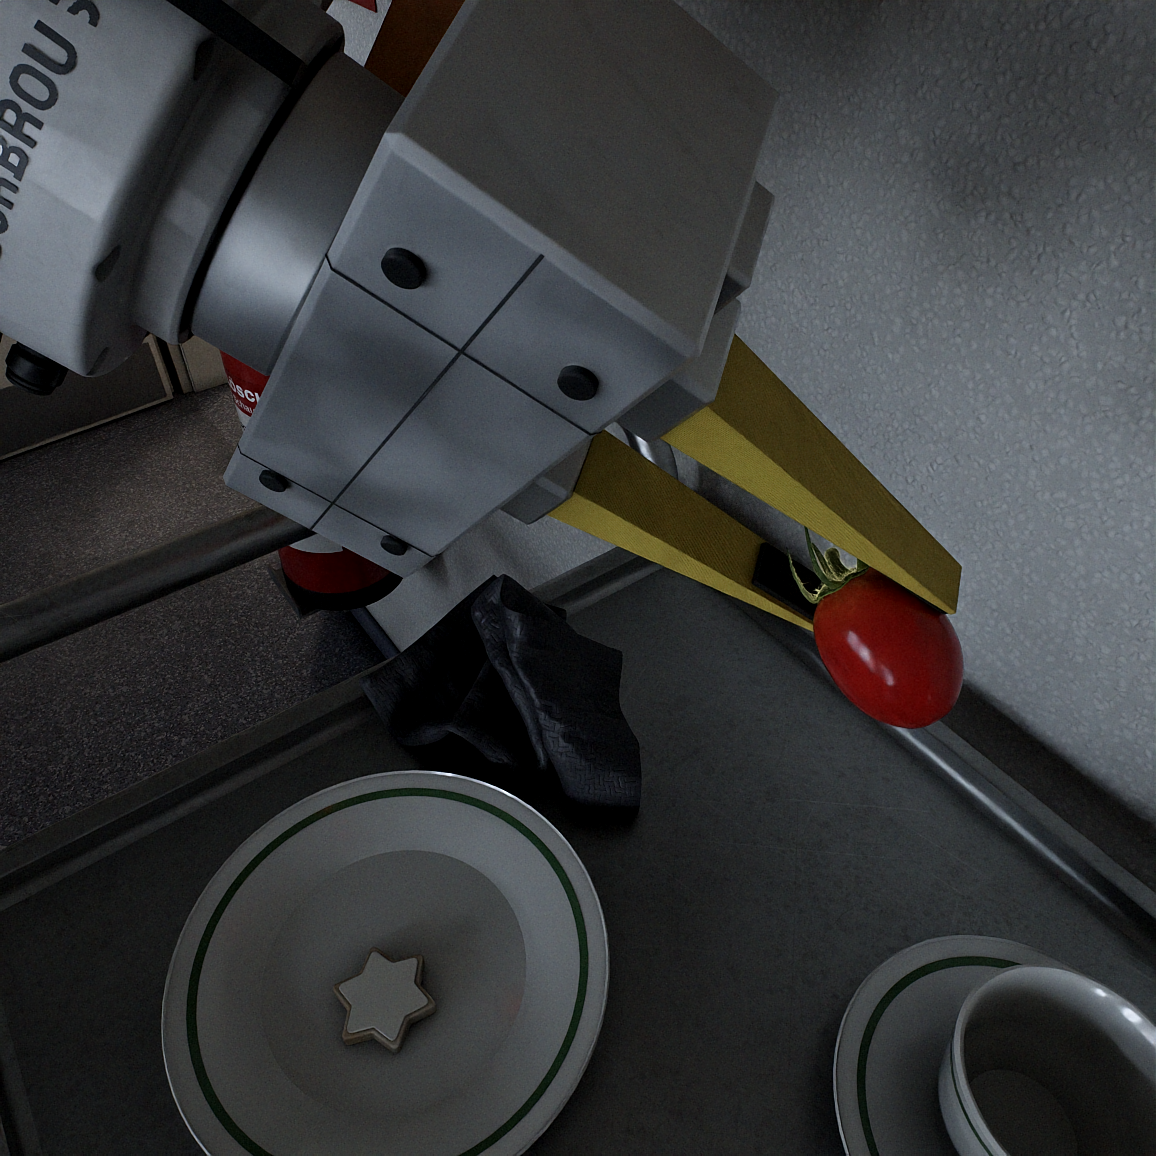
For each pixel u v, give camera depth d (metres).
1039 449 0.422
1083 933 0.420
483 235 0.114
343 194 0.140
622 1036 0.385
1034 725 0.491
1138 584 0.409
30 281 0.129
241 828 0.453
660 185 0.125
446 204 0.111
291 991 0.392
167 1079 0.370
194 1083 0.353
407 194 0.112
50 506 1.942
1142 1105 0.331
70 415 2.087
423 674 0.489
